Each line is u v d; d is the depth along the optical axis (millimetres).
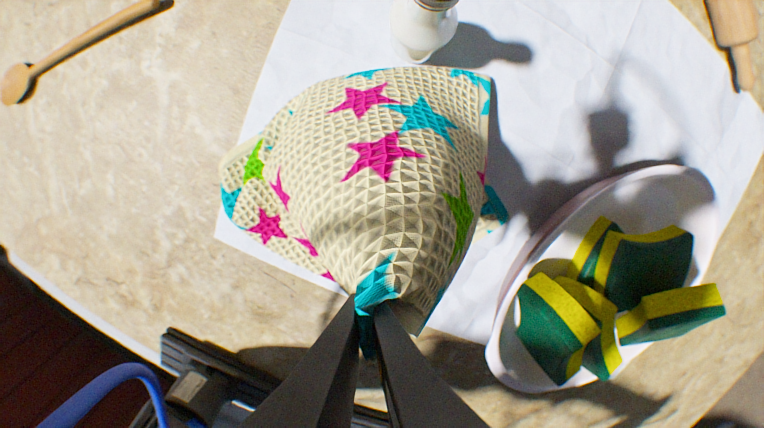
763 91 195
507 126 229
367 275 88
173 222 266
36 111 228
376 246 95
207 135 238
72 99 225
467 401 332
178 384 261
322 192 132
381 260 91
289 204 166
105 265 289
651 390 338
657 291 204
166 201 259
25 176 255
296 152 161
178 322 308
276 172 174
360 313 81
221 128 236
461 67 216
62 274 300
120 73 219
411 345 68
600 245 225
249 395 316
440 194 118
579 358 213
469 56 213
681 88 206
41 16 193
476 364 310
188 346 302
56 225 275
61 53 197
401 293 89
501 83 219
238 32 210
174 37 210
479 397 329
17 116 229
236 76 222
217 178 250
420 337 298
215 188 253
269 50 215
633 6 188
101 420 1118
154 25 206
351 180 123
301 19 207
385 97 168
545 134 230
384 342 70
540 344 224
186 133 238
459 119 184
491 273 272
